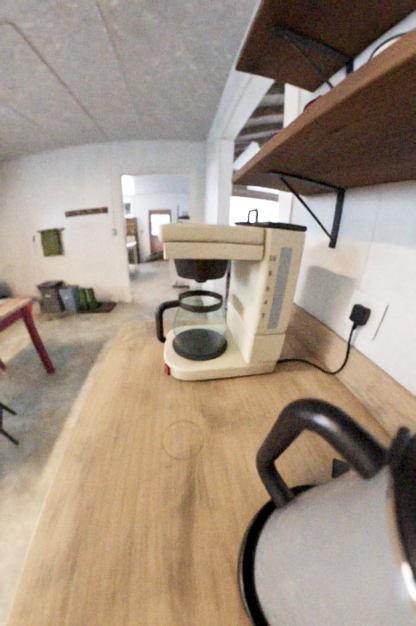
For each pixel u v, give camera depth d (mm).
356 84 77
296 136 171
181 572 109
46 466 747
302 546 70
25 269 2513
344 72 223
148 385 364
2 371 1218
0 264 2369
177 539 139
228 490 193
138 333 549
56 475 180
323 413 96
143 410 307
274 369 419
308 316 497
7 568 283
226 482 202
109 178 2197
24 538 411
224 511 169
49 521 129
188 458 233
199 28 548
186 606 81
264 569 86
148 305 2995
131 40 592
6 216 2075
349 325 360
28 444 830
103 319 2486
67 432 973
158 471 212
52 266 2595
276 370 415
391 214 241
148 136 1951
